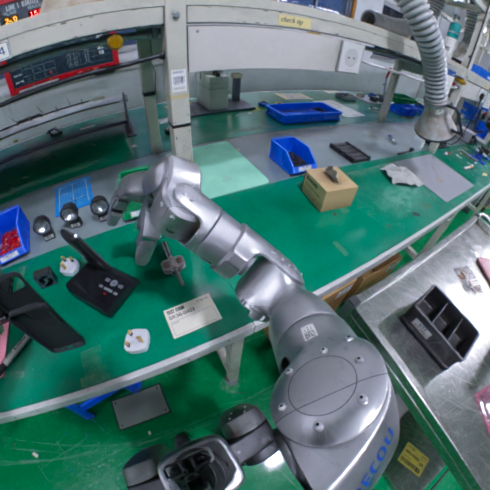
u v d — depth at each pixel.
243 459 0.364
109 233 0.612
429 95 0.640
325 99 1.597
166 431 0.914
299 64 0.501
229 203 0.714
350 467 0.081
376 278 1.344
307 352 0.149
